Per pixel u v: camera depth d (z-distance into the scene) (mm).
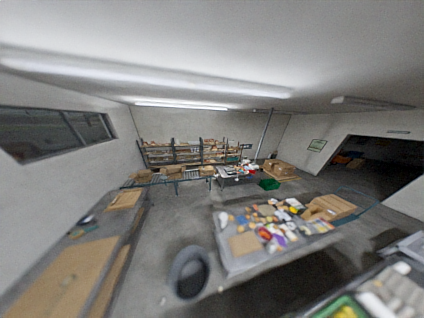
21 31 497
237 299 1264
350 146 7399
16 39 551
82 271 1005
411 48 526
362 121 3036
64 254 1124
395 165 5710
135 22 431
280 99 1799
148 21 425
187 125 3992
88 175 1717
